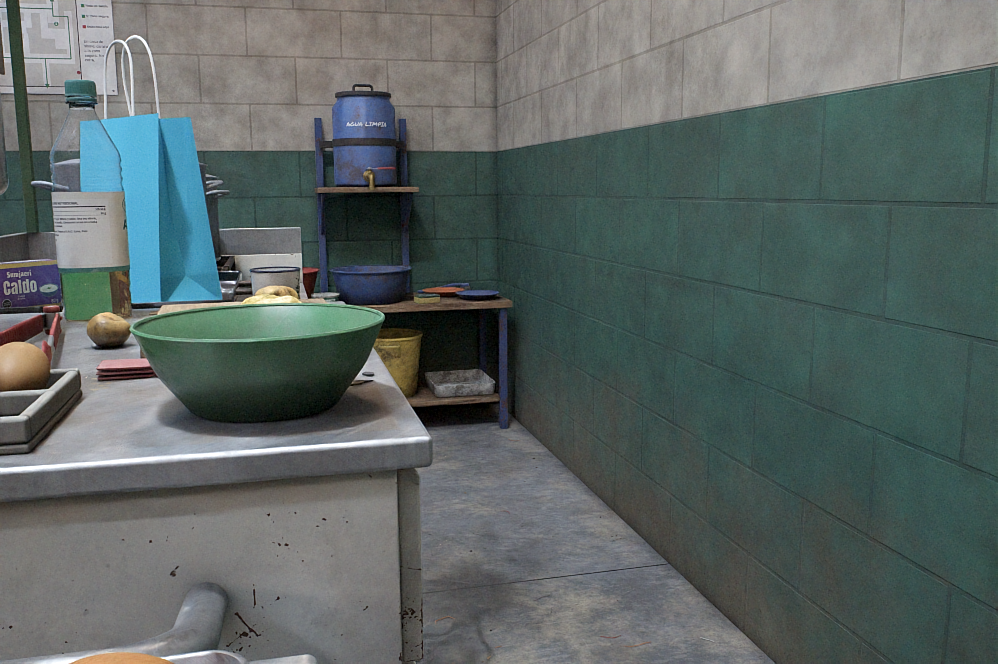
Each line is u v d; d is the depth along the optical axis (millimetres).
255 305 676
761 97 1837
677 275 2265
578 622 2075
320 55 3764
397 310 3547
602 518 2729
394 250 3976
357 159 3566
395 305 3548
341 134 3574
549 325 3359
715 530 2126
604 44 2677
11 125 3516
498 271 4091
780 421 1825
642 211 2461
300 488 533
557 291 3243
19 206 3570
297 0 3706
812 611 1743
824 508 1689
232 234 2302
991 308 1267
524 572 2348
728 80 1966
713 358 2097
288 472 509
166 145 1239
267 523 531
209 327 655
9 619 503
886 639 1527
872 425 1539
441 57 3891
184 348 523
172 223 1251
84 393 647
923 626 1435
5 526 495
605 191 2728
